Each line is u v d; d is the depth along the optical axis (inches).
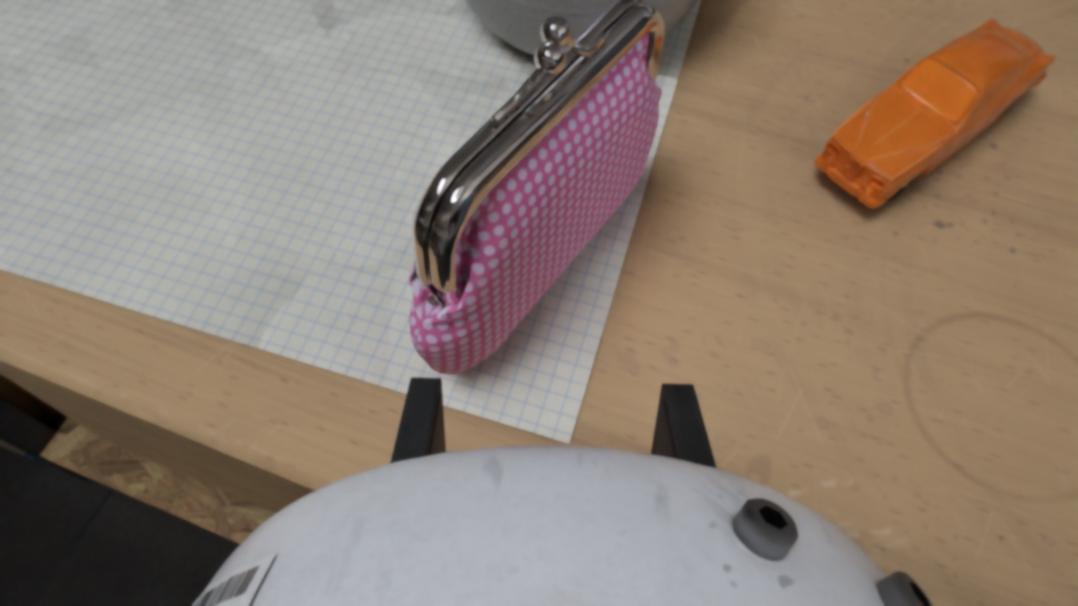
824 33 10.63
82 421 11.78
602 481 2.44
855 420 7.63
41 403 39.28
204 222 8.78
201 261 8.50
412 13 10.71
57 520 41.48
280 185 9.08
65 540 40.93
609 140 6.59
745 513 2.30
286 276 8.41
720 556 2.22
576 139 6.12
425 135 9.52
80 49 10.26
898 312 8.29
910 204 9.06
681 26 10.63
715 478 2.61
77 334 8.04
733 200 9.07
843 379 7.86
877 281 8.49
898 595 2.38
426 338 6.32
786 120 9.75
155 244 8.61
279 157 9.30
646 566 2.13
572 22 8.80
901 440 7.52
